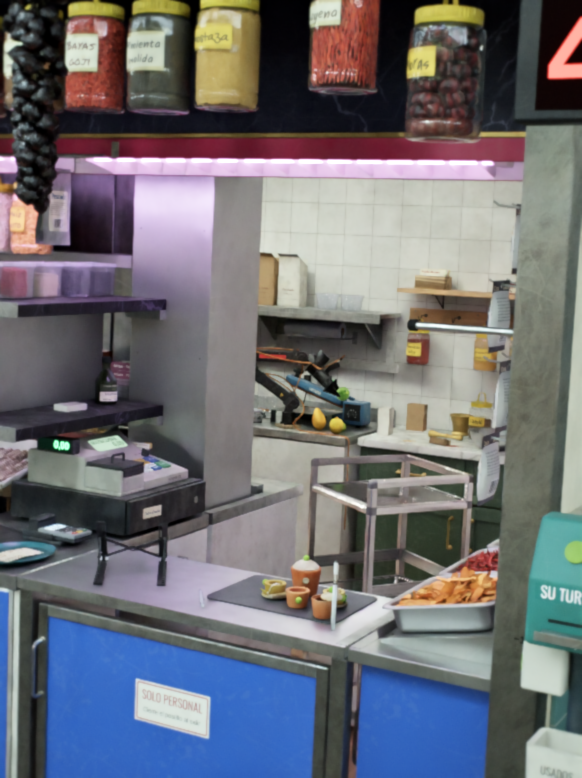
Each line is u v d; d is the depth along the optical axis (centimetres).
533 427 239.1
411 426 580.9
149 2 262.6
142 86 264.4
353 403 581.9
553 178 233.1
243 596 298.5
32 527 345.2
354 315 576.7
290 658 276.3
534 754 216.7
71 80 274.0
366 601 298.8
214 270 386.1
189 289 388.8
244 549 409.4
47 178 241.8
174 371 394.2
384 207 591.8
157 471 375.0
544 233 234.9
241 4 254.7
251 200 401.7
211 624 281.8
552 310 235.4
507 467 242.4
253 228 404.5
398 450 543.0
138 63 264.1
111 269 446.3
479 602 265.0
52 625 308.9
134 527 352.1
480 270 571.3
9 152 357.6
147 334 398.0
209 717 288.2
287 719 277.9
